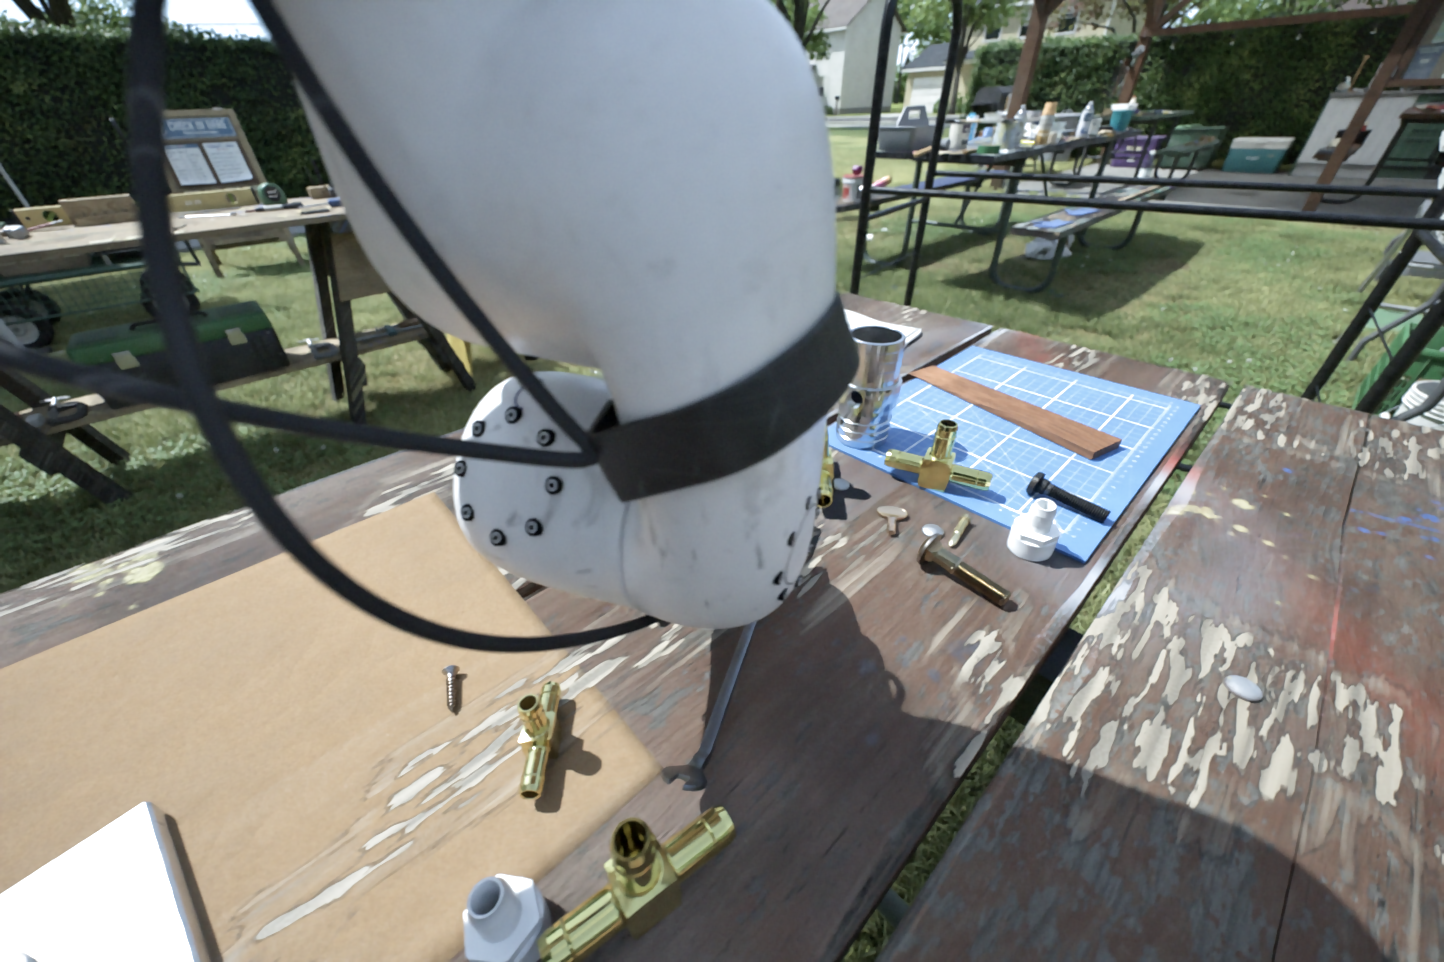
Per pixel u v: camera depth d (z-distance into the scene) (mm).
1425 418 1578
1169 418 479
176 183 3835
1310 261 3531
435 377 2461
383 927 197
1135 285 3324
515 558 166
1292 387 2088
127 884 201
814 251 110
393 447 104
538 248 98
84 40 4659
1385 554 338
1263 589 317
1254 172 7348
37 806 236
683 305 98
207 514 1582
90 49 4664
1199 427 477
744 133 90
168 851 213
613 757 247
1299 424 469
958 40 1628
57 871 205
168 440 2026
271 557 367
